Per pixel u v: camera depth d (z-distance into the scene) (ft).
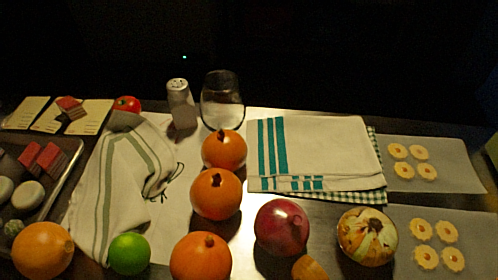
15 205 1.285
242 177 1.503
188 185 1.469
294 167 1.493
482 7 4.371
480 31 5.086
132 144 1.632
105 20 6.188
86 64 7.314
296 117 1.689
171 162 1.517
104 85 6.636
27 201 1.302
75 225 1.255
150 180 1.392
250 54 7.472
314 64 7.131
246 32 6.926
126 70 7.047
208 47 6.507
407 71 6.428
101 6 5.913
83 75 6.960
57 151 1.469
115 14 6.050
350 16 6.262
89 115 1.849
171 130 1.712
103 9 5.969
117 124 1.724
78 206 1.324
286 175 1.466
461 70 5.888
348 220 1.154
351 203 1.391
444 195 1.406
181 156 1.601
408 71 6.377
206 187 1.188
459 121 5.721
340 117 1.711
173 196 1.425
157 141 1.643
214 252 1.011
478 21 4.598
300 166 1.498
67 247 1.065
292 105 6.062
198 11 5.833
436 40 5.139
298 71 6.922
